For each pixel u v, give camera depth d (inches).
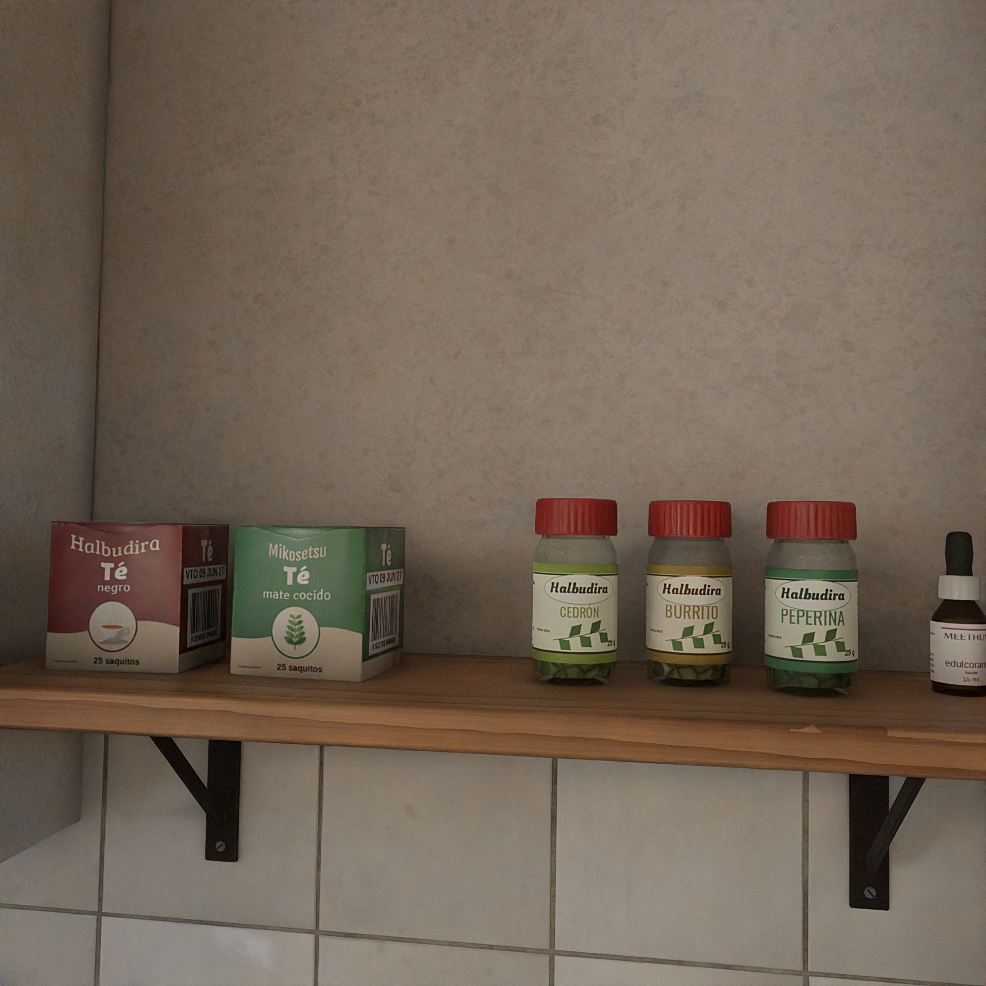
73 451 22.92
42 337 21.64
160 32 24.22
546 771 21.78
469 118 22.88
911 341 21.10
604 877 21.47
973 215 21.03
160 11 24.25
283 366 23.29
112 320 24.03
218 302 23.63
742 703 16.33
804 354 21.44
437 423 22.64
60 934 23.36
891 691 17.87
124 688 16.75
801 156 21.66
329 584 18.09
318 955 22.42
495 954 21.75
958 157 21.14
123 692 16.42
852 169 21.47
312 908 22.44
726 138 21.93
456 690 17.14
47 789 22.02
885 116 21.42
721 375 21.69
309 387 23.16
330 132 23.40
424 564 22.52
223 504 23.35
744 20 22.00
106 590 18.71
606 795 21.55
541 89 22.65
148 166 24.09
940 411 20.94
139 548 18.70
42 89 21.54
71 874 23.40
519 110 22.71
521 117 22.69
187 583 18.90
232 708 16.00
